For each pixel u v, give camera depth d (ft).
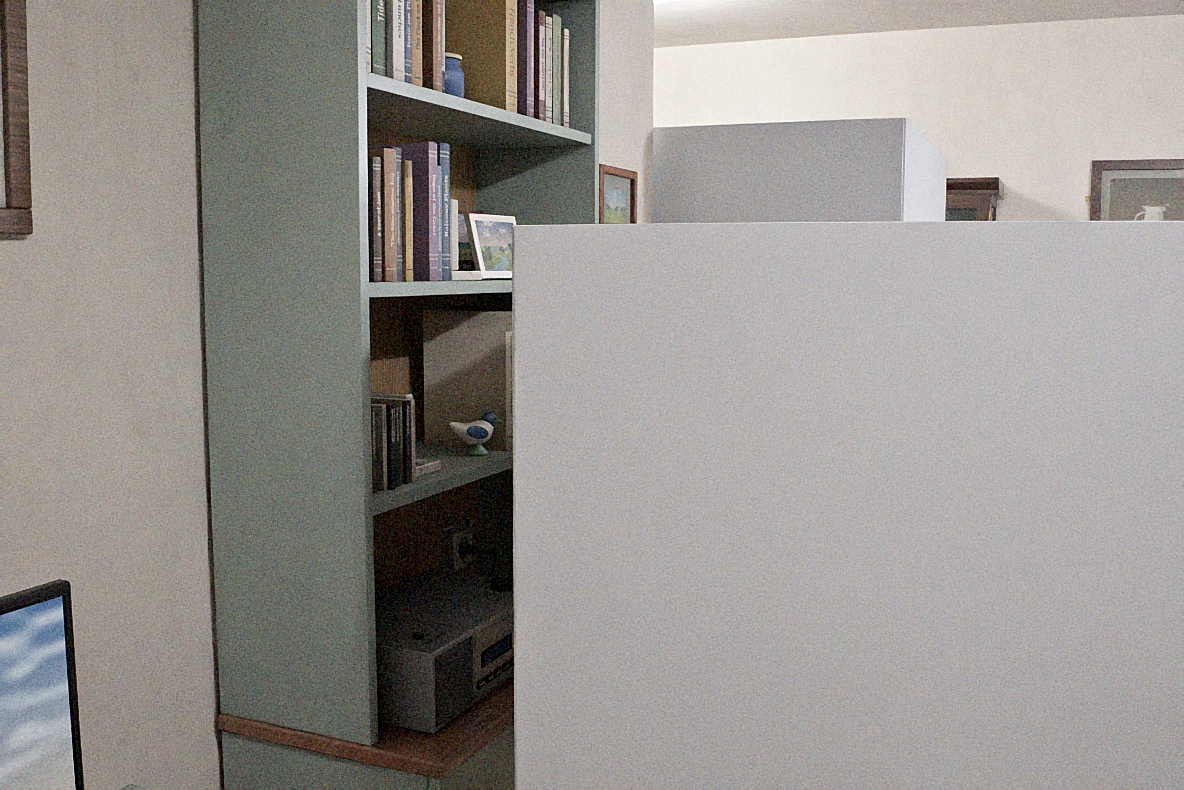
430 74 5.480
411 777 4.935
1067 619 3.314
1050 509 3.304
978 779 3.465
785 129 10.346
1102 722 3.302
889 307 3.431
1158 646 3.220
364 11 4.694
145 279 4.862
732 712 3.768
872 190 10.095
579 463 3.899
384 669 5.174
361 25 4.681
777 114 17.623
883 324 3.444
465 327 6.415
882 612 3.534
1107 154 15.773
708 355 3.676
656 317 3.733
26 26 4.136
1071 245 3.208
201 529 5.262
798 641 3.652
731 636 3.742
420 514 6.944
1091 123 15.815
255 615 5.200
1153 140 15.511
